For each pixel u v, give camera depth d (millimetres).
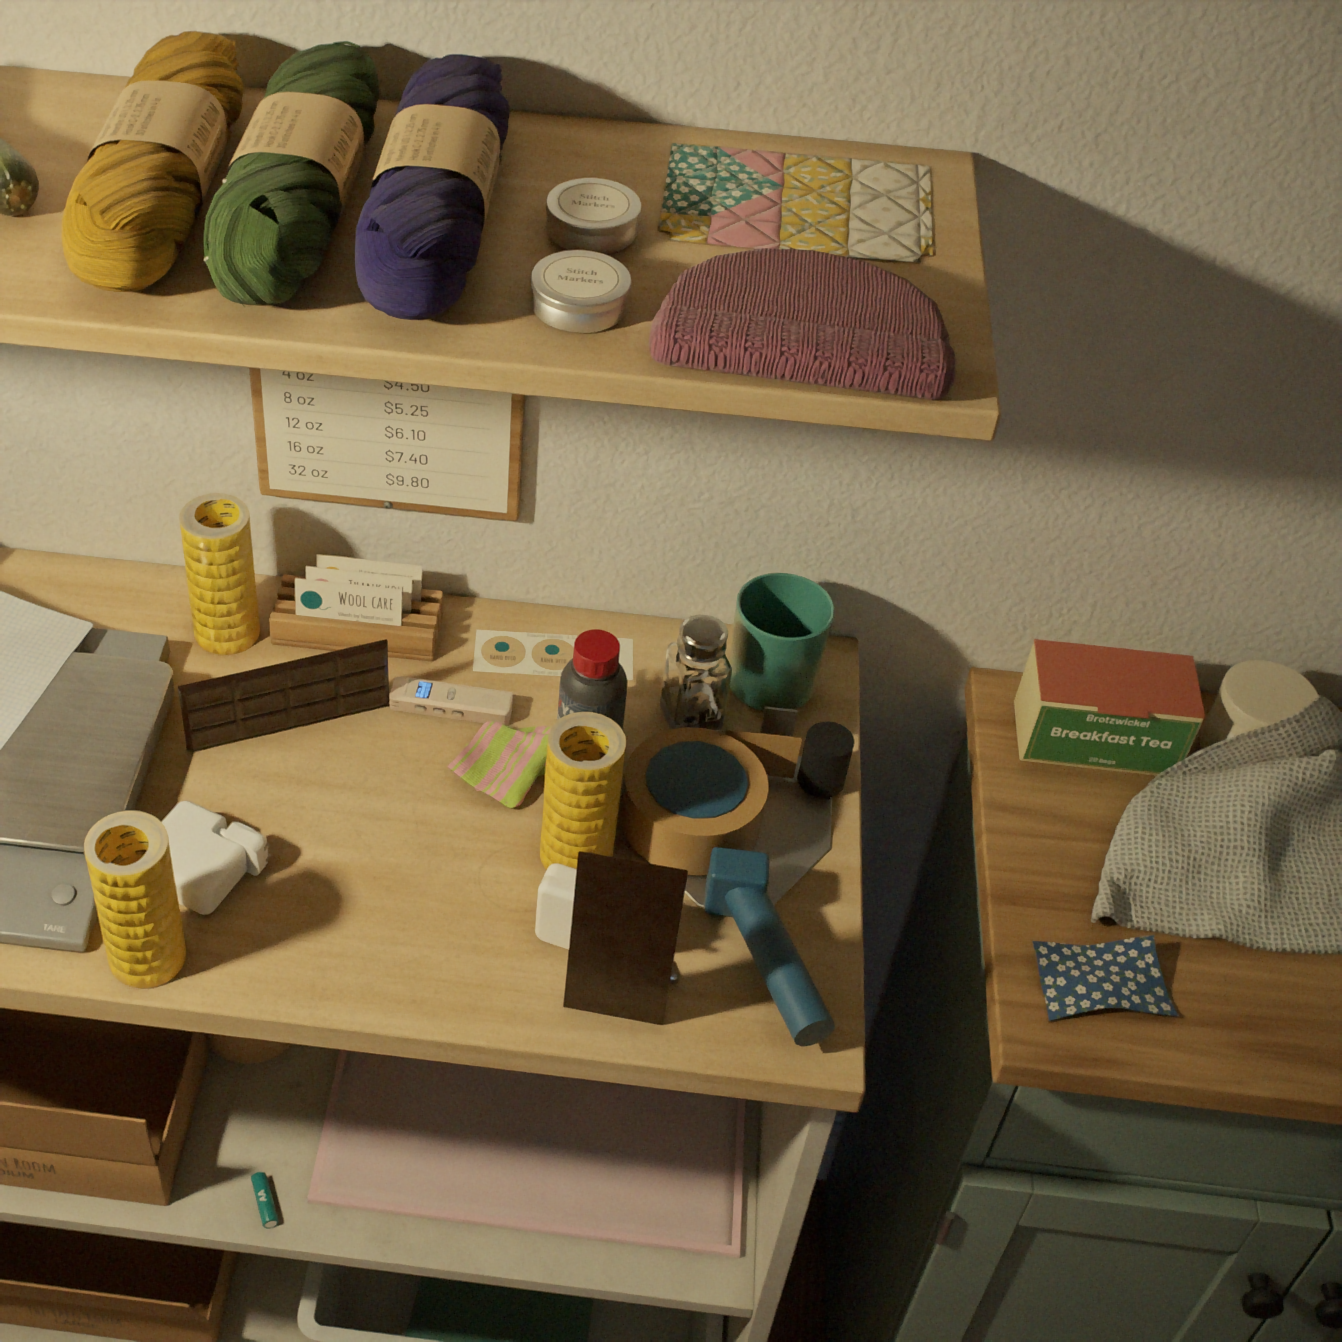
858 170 1229
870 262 1155
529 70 1255
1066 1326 1616
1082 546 1495
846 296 1088
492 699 1504
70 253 1068
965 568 1527
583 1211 1633
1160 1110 1381
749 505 1506
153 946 1283
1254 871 1433
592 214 1143
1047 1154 1443
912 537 1510
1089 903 1423
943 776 1711
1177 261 1300
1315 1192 1436
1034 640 1518
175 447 1536
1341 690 1573
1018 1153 1447
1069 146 1248
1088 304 1334
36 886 1347
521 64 1253
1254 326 1330
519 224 1172
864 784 1731
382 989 1322
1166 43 1188
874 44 1213
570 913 1317
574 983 1295
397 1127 1685
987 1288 1584
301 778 1459
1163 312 1331
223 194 1090
